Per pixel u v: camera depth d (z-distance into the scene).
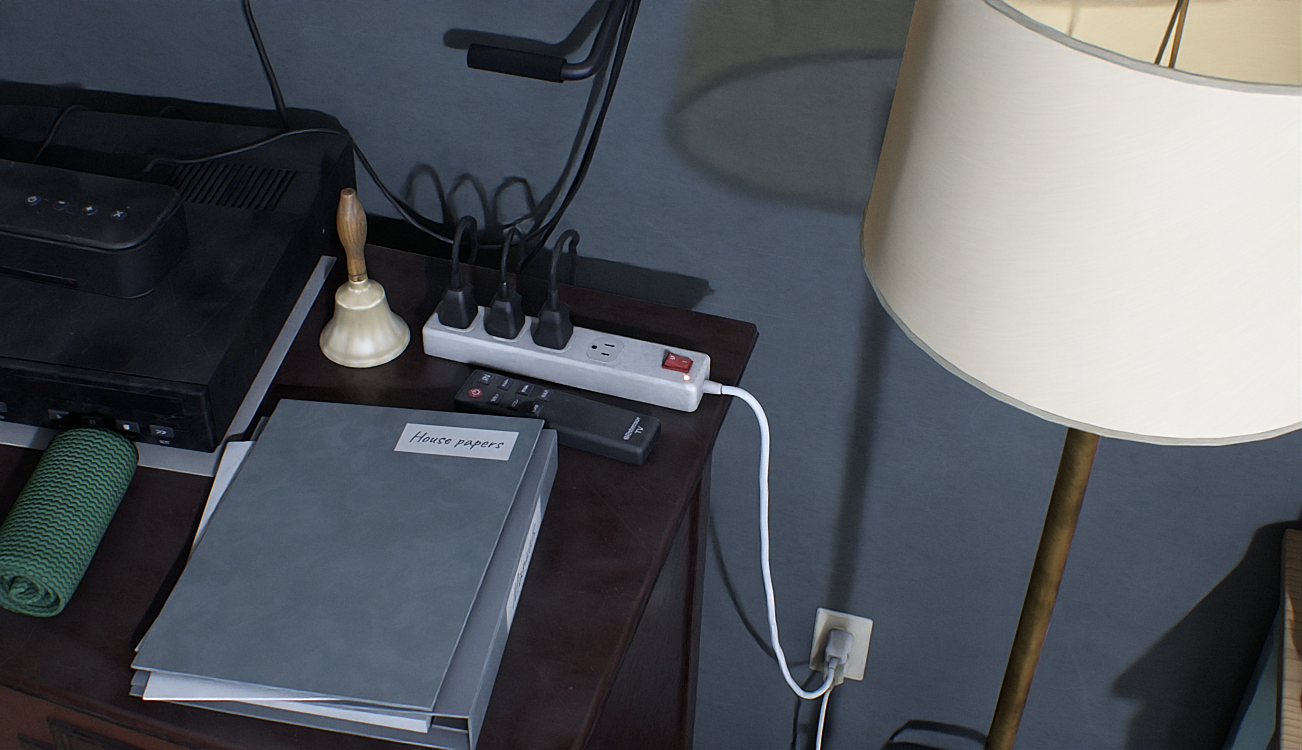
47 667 1.180
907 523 1.871
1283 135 0.785
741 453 1.881
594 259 1.773
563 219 1.752
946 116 0.885
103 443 1.286
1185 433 0.887
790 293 1.723
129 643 1.203
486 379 1.414
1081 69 0.800
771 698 2.131
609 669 1.203
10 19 1.810
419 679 1.129
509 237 1.418
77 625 1.214
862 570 1.939
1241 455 1.673
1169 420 0.883
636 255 1.753
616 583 1.268
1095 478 1.750
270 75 1.671
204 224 1.491
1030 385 0.902
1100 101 0.801
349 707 1.126
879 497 1.860
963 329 0.918
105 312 1.387
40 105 1.877
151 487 1.334
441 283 1.559
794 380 1.793
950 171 0.891
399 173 1.780
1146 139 0.799
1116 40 1.100
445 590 1.195
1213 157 0.794
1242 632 1.821
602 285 1.792
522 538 1.243
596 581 1.269
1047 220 0.850
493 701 1.175
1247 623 1.811
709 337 1.505
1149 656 1.887
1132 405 0.882
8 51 1.840
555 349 1.439
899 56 1.516
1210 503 1.723
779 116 1.596
